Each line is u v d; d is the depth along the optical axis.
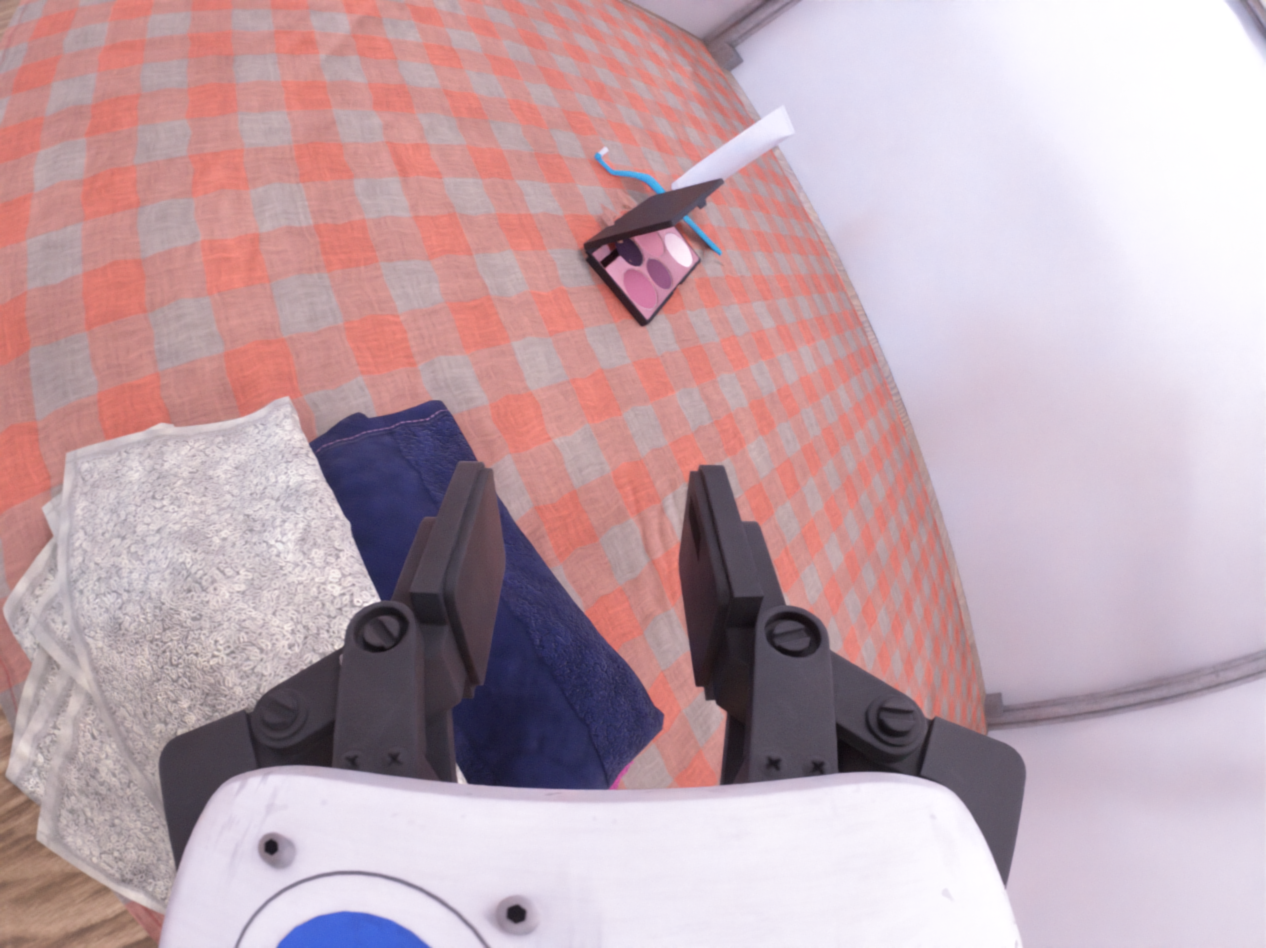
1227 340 0.447
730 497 0.102
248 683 0.113
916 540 0.729
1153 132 0.416
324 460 0.184
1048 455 0.721
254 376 0.196
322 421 0.216
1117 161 0.481
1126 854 0.419
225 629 0.118
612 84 0.485
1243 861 0.227
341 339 0.231
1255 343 0.408
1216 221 0.397
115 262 0.149
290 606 0.132
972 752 0.066
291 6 0.227
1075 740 0.707
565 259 0.357
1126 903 0.344
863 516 0.598
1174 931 0.238
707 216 0.530
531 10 0.426
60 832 0.073
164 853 0.101
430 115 0.301
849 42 0.669
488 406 0.284
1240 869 0.221
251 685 0.113
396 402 0.246
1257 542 0.465
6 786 0.068
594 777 0.188
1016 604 0.826
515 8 0.408
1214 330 0.460
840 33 0.669
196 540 0.132
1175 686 0.592
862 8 0.623
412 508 0.185
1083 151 0.513
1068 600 0.753
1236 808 0.310
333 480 0.179
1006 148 0.595
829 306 0.718
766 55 0.766
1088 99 0.468
